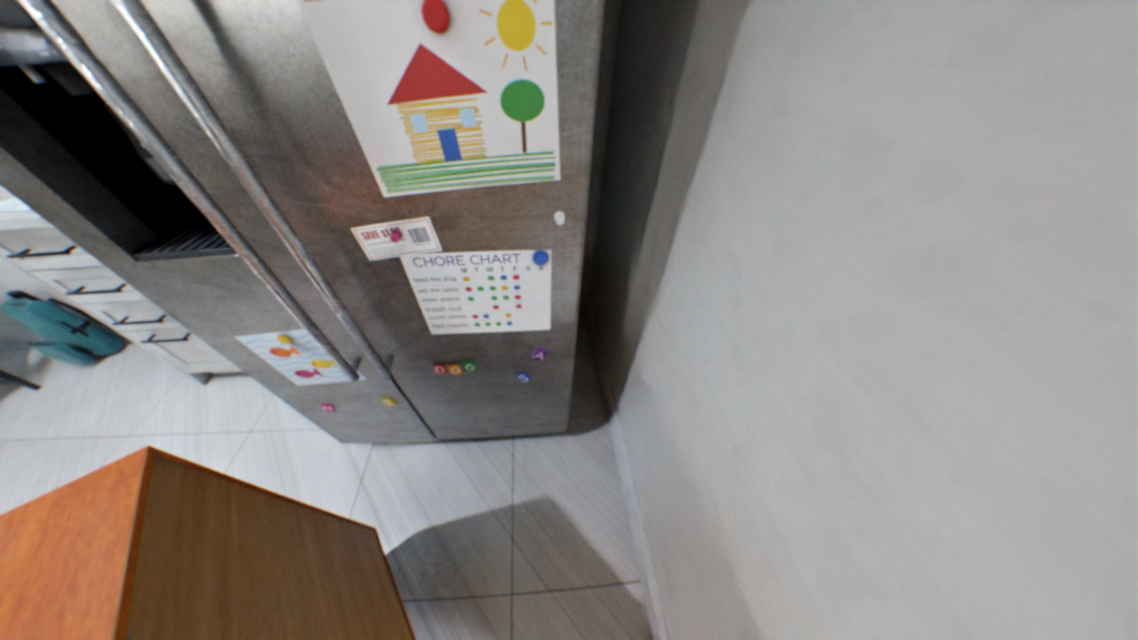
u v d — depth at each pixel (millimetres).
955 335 183
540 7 295
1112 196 122
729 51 385
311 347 668
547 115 373
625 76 818
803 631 308
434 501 1029
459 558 912
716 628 485
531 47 320
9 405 1237
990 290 166
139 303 954
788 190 314
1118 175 120
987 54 158
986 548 169
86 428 1171
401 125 366
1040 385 148
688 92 499
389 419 960
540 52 324
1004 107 154
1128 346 121
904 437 215
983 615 169
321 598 477
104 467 320
